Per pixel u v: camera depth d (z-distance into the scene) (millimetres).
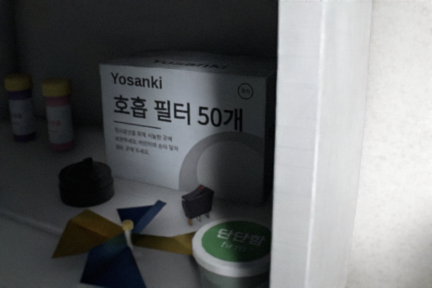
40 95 724
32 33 702
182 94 451
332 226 269
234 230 324
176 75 449
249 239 312
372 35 539
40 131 654
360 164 559
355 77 331
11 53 709
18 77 587
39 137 627
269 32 563
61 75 697
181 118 458
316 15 160
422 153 546
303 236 181
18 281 306
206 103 444
